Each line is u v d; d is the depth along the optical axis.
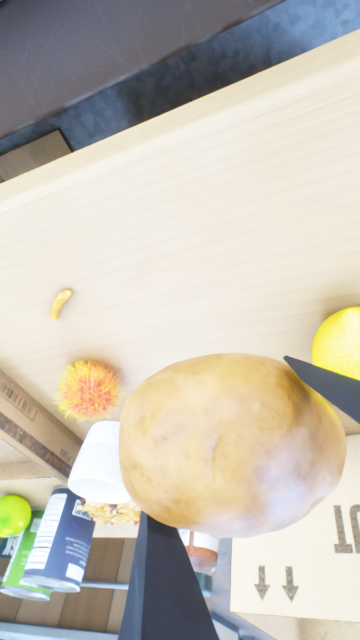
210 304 0.266
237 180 0.201
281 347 0.288
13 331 0.314
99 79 0.259
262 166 0.194
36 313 0.295
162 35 0.238
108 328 0.297
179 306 0.271
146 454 0.116
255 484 0.115
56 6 0.234
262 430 0.115
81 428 0.420
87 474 0.354
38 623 2.006
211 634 0.127
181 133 0.189
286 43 0.665
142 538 0.137
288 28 0.651
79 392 0.304
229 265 0.240
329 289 0.244
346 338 0.220
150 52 0.245
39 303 0.286
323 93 0.168
